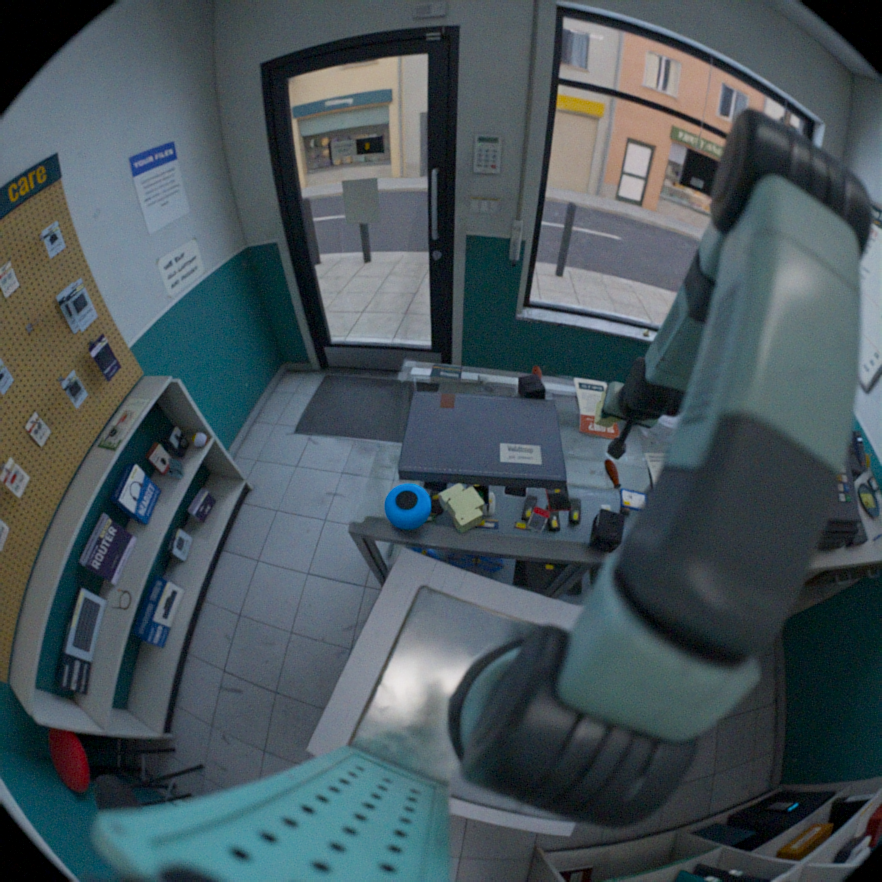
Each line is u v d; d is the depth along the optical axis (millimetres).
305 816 100
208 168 1060
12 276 302
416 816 150
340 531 1676
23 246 299
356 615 1429
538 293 3245
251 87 816
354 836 99
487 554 668
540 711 132
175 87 531
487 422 801
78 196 446
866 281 677
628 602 127
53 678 492
